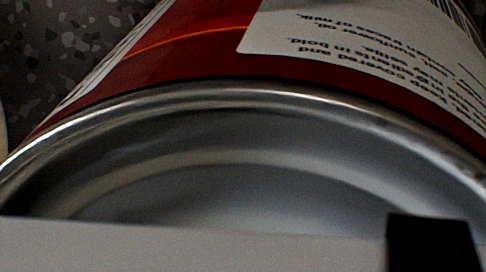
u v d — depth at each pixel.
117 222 0.096
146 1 0.198
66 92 0.208
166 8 0.141
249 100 0.086
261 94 0.086
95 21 0.201
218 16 0.117
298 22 0.111
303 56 0.098
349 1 0.126
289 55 0.098
